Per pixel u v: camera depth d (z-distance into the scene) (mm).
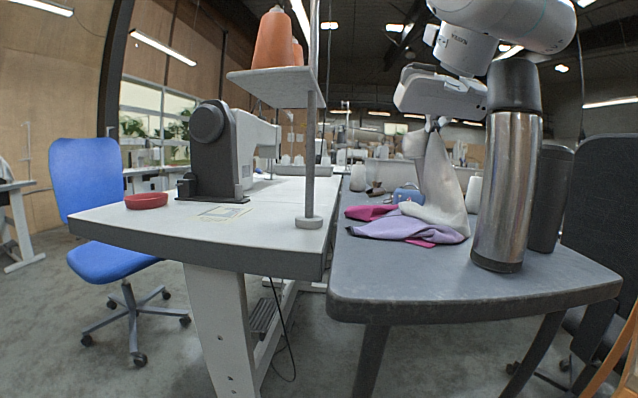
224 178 542
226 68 6631
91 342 744
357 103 11550
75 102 2252
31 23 1135
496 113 214
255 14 6975
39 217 1884
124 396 550
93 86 2501
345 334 1079
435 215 413
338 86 13441
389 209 451
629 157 213
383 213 467
